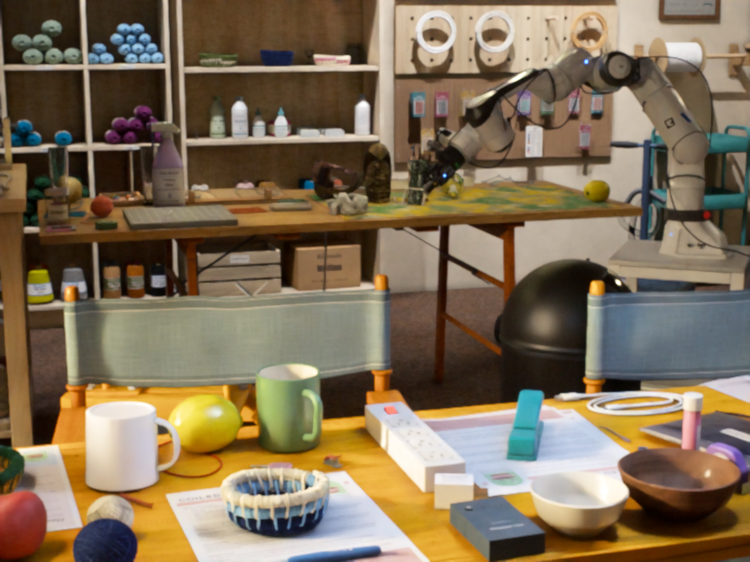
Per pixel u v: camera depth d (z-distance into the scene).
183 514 1.324
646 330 2.094
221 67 5.411
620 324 2.086
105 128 5.522
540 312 2.812
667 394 1.750
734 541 1.266
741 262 3.567
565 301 2.796
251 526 1.257
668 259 3.618
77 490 1.397
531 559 1.209
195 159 5.660
